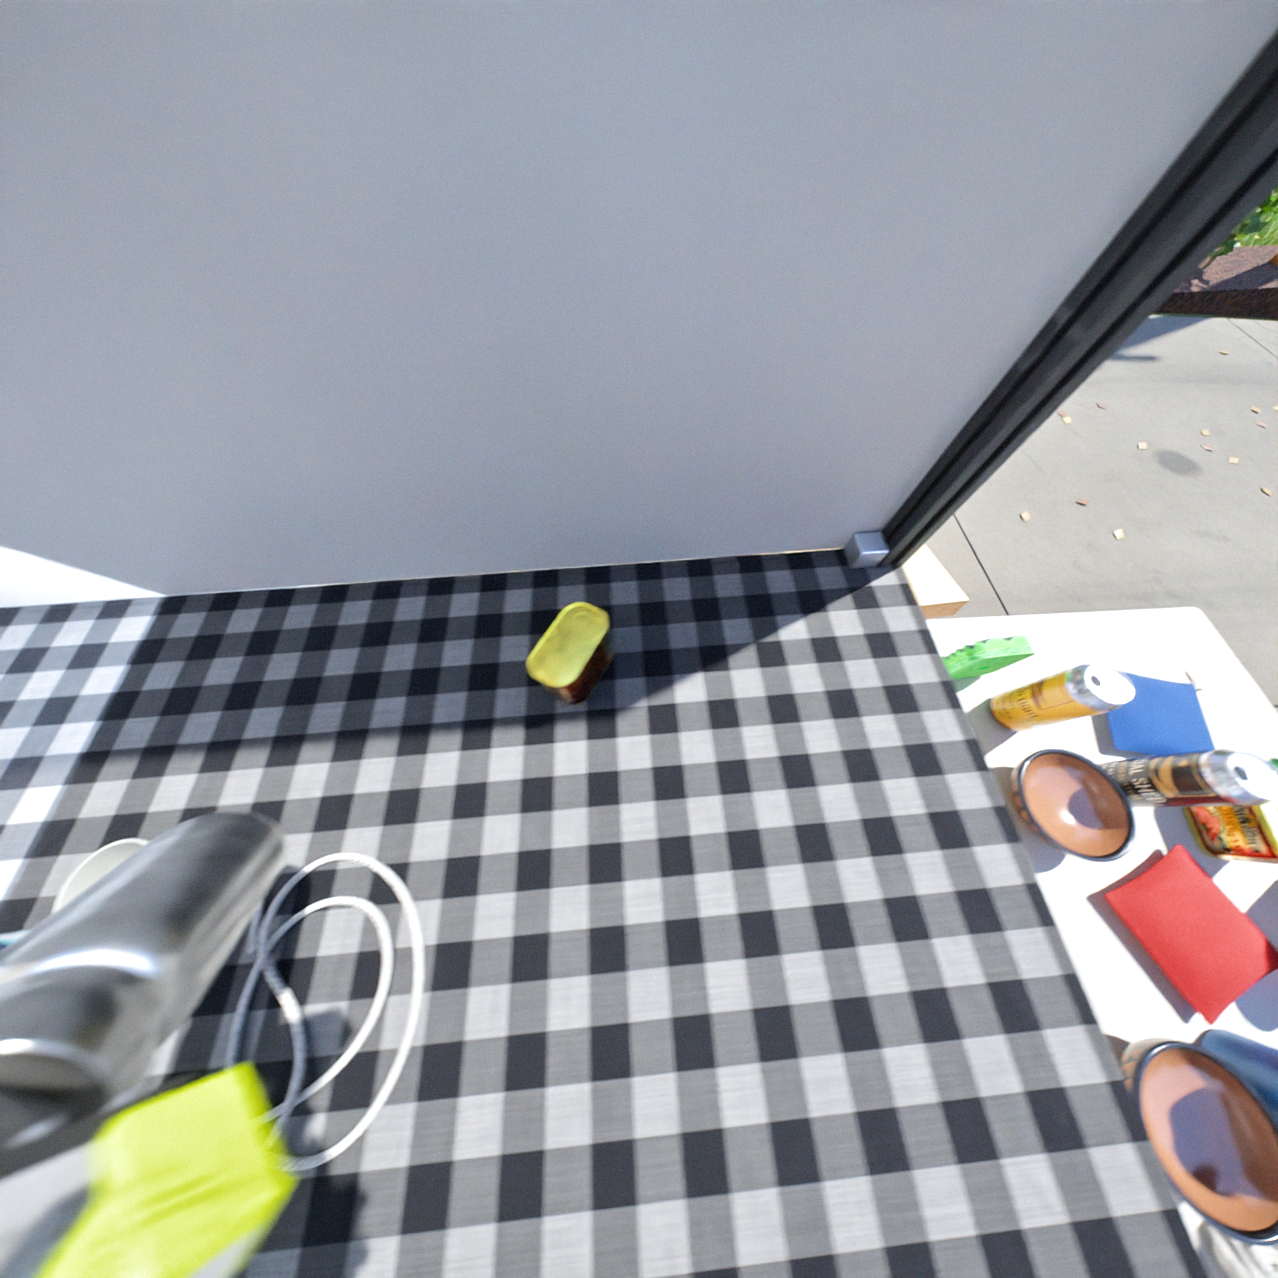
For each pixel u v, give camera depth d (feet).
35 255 0.740
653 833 1.326
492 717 1.497
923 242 0.834
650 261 0.825
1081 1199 0.974
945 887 1.257
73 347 0.876
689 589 1.741
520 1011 1.129
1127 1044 1.494
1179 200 0.767
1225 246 8.598
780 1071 1.075
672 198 0.743
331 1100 1.052
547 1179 0.991
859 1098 1.052
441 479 1.286
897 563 1.765
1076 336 0.934
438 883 1.265
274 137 0.641
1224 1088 1.341
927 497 1.483
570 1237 0.950
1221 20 0.615
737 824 1.337
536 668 1.299
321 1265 0.933
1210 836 1.737
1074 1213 0.965
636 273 0.841
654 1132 1.025
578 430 1.167
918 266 0.872
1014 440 1.186
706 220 0.774
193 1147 0.262
